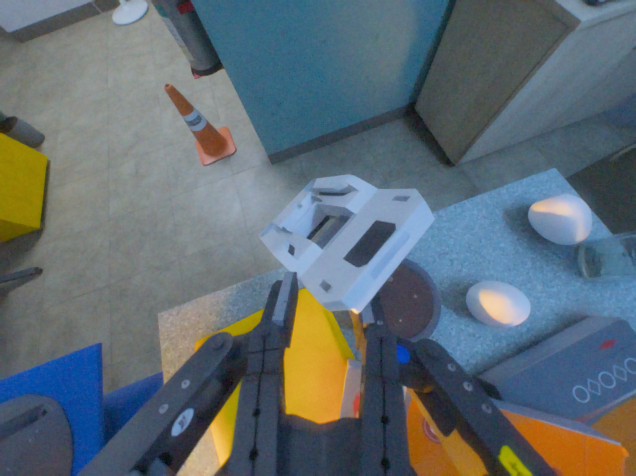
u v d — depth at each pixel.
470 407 0.065
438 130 1.224
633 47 0.750
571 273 0.246
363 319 0.095
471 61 0.896
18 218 1.348
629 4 0.560
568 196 0.230
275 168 1.414
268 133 1.181
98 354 0.409
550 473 0.053
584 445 0.158
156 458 0.062
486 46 0.819
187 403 0.069
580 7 0.574
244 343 0.091
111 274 1.308
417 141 1.360
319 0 0.737
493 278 0.254
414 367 0.081
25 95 1.971
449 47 0.971
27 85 2.017
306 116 1.162
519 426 0.169
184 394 0.070
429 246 0.273
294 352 0.244
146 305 1.224
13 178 1.394
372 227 0.115
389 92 1.202
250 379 0.069
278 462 0.055
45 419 0.358
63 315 1.261
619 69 0.851
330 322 0.249
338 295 0.096
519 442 0.058
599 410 0.187
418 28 0.933
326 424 0.064
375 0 0.790
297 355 0.242
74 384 0.393
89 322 1.230
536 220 0.246
